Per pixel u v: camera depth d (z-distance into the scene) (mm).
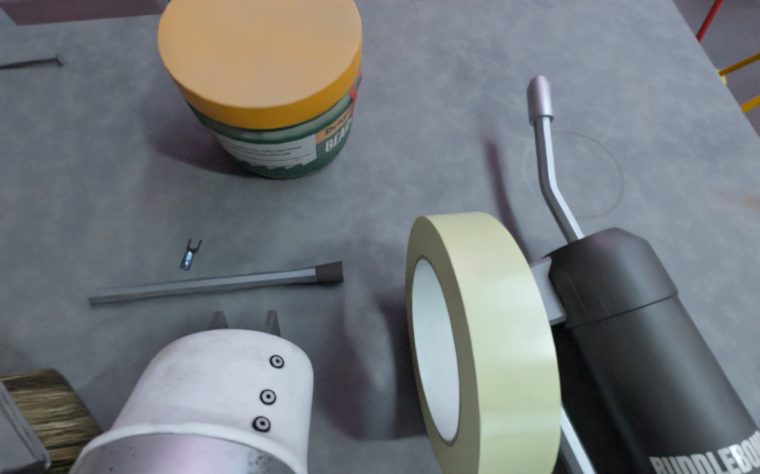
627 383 174
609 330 179
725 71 1462
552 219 253
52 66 283
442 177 261
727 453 154
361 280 233
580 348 194
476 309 112
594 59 306
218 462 104
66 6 1209
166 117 271
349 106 216
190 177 254
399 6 319
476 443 112
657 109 289
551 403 108
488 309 112
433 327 203
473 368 109
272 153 214
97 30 298
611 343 178
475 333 110
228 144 215
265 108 178
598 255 183
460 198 256
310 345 218
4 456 141
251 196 251
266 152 213
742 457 153
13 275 226
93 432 190
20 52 287
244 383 137
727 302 236
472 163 266
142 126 267
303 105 184
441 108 282
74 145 260
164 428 107
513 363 108
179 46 188
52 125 265
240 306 224
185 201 248
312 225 245
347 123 233
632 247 183
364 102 282
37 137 261
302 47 191
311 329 221
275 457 116
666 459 163
